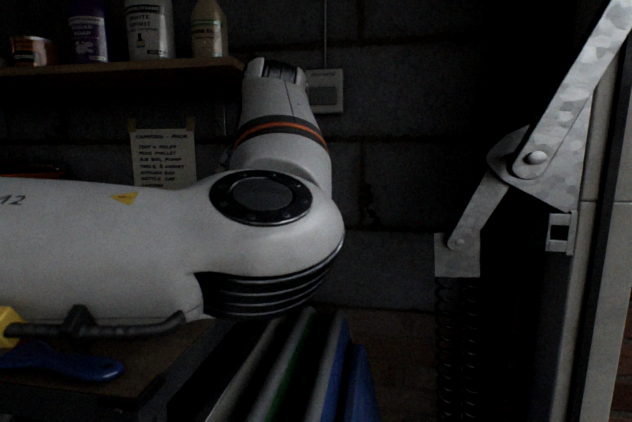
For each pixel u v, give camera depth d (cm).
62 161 79.1
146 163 75.2
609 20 32.6
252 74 38.6
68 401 31.0
